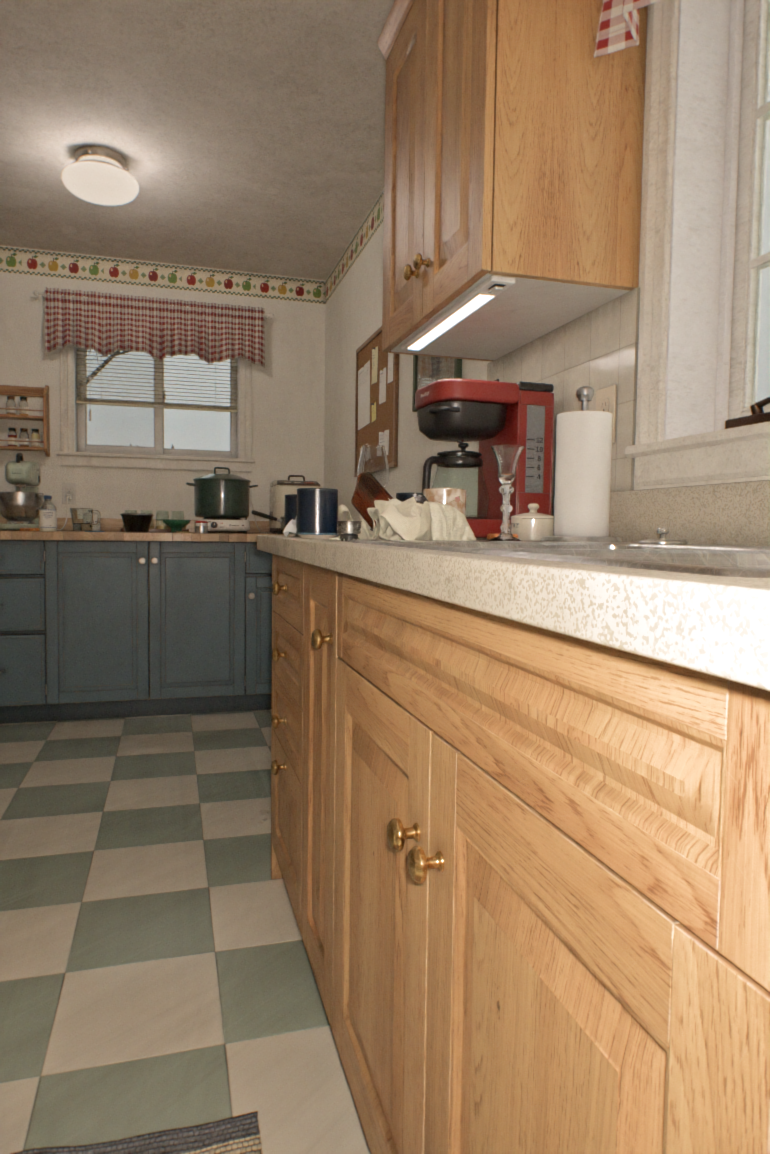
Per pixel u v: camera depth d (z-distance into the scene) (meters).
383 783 0.944
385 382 3.079
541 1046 0.540
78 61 2.306
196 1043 1.355
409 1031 0.836
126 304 3.949
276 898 1.888
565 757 0.520
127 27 2.146
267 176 3.045
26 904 1.841
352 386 3.683
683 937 0.388
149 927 1.743
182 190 3.183
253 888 1.939
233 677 3.710
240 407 4.215
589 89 1.374
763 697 0.335
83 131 2.717
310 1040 1.367
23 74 2.377
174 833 2.278
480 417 1.598
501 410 1.617
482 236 1.336
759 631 0.285
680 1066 0.391
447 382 1.583
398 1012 0.889
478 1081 0.651
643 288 1.388
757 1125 0.339
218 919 1.784
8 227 3.608
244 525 3.784
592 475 1.341
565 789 0.505
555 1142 0.520
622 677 0.441
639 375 1.400
